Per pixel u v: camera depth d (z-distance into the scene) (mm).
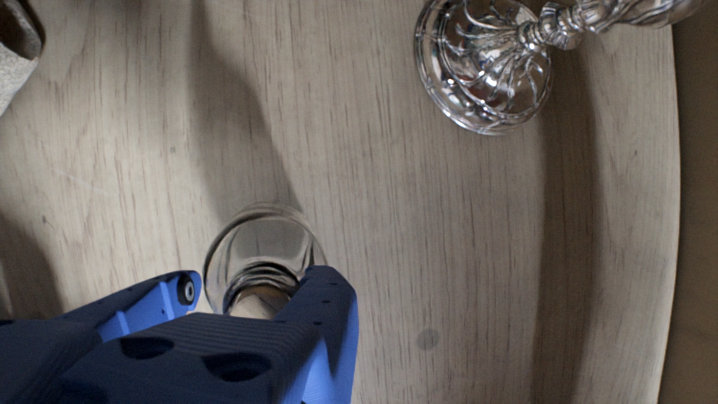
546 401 228
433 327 201
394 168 188
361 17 176
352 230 187
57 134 150
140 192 164
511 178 202
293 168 178
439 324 202
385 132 185
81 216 158
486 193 199
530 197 206
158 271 169
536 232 209
